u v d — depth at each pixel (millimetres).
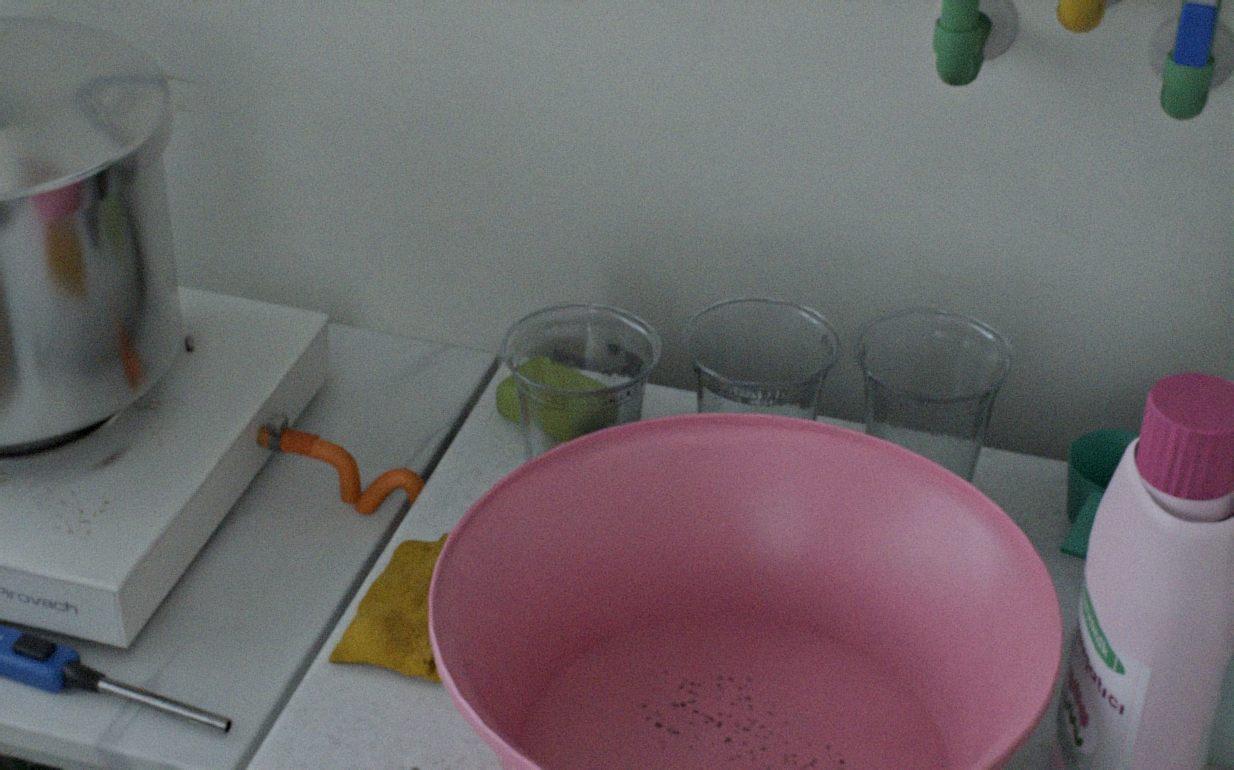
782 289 1449
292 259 1562
